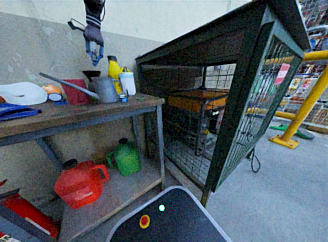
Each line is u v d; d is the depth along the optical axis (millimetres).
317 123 1497
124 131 926
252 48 234
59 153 698
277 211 671
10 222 300
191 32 329
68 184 475
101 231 616
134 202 754
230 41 434
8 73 473
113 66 552
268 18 223
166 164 972
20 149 583
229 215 662
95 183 560
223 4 1074
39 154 639
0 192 597
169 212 489
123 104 378
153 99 444
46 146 601
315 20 1303
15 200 454
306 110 1089
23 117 280
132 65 769
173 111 1148
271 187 813
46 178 705
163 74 952
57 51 534
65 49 548
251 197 753
